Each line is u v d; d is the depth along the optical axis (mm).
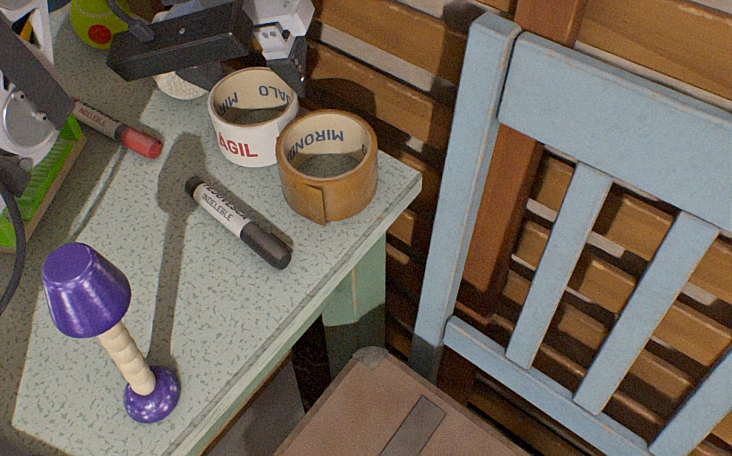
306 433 567
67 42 731
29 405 458
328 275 515
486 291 783
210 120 636
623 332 501
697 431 506
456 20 659
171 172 594
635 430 797
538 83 426
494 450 548
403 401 580
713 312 676
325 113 561
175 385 452
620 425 576
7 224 522
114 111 652
